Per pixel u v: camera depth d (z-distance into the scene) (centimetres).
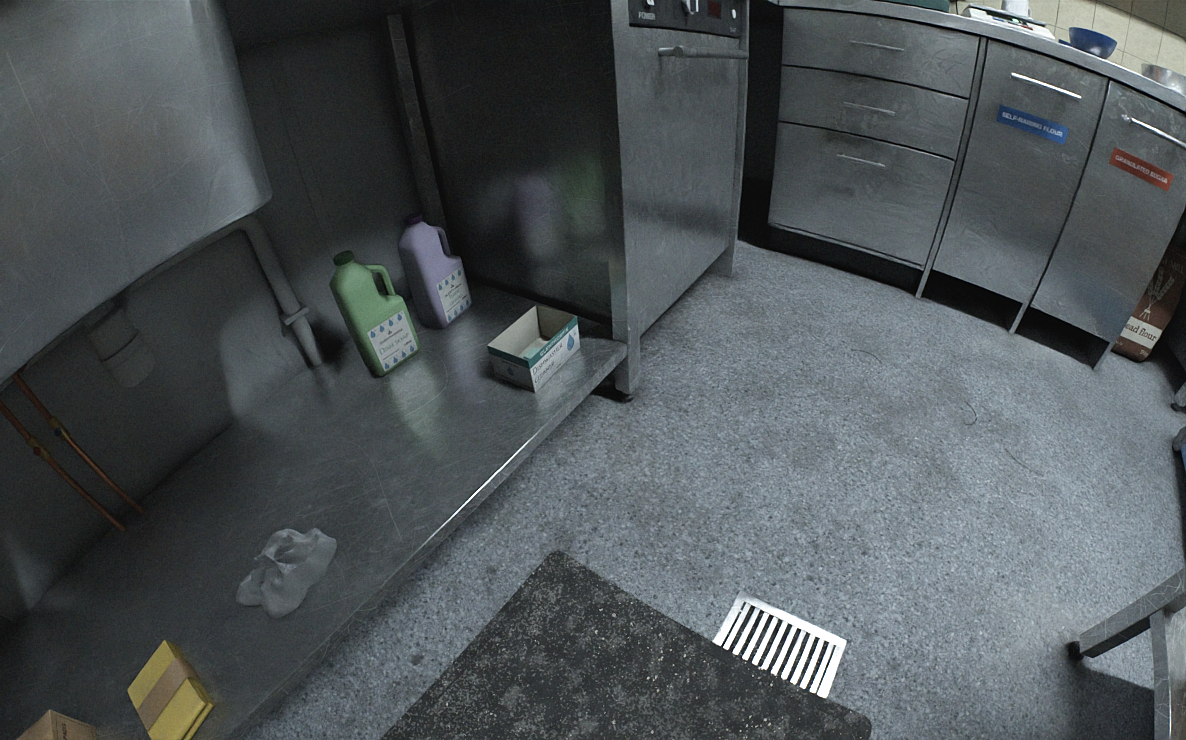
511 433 69.4
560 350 79.2
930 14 69.1
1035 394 81.5
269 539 54.7
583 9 52.5
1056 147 65.3
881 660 47.9
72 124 13.6
